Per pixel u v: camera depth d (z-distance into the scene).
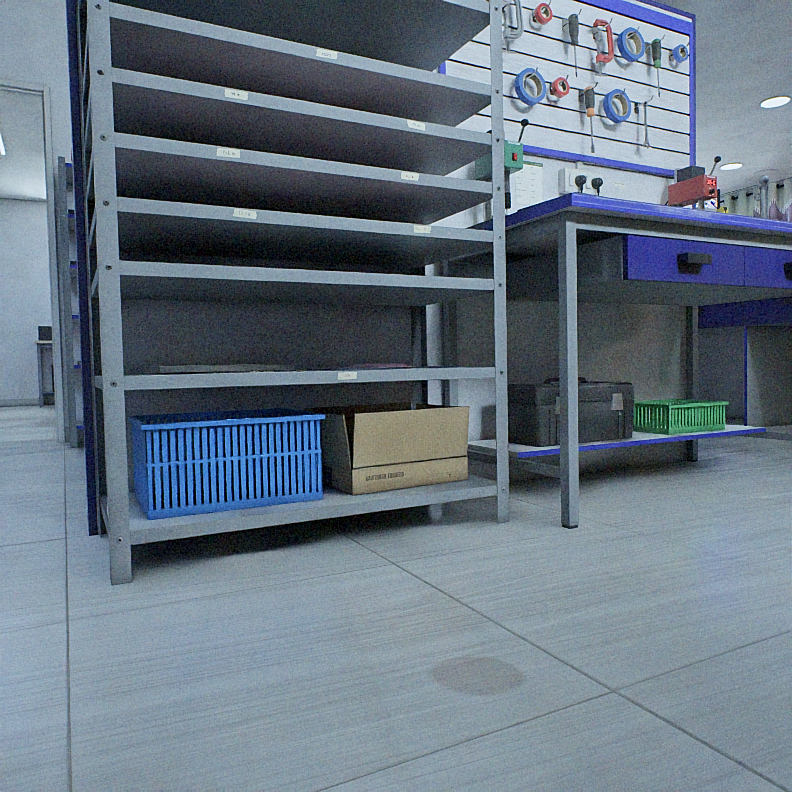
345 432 1.537
